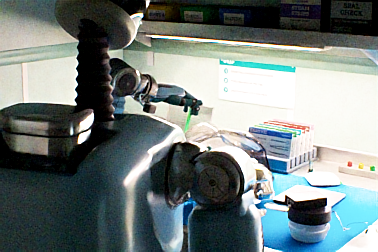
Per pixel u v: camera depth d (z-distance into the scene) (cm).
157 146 103.0
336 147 204.2
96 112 108.6
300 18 193.2
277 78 219.8
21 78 221.1
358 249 139.4
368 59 199.3
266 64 221.4
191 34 205.5
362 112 204.2
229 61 230.0
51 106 97.3
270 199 157.3
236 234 103.4
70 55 236.7
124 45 110.4
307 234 140.9
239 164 104.1
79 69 108.1
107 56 108.7
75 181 87.2
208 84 237.6
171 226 111.0
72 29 110.9
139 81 140.4
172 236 111.9
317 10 189.8
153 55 249.9
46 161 93.2
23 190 88.6
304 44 187.8
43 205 87.7
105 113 109.2
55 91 234.3
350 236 146.4
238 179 103.5
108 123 104.3
